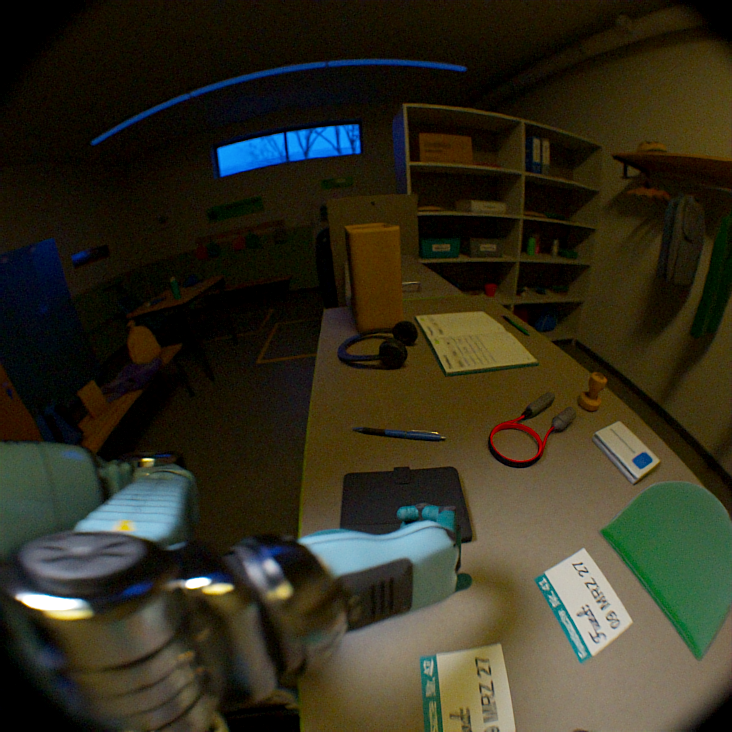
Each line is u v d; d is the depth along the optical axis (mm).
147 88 1192
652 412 1507
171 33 685
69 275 2045
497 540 249
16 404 1019
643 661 91
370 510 284
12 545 61
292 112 2933
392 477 322
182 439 1627
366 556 108
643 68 681
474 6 885
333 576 96
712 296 717
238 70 1538
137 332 1570
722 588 96
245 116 2717
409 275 1225
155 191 3069
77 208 1959
